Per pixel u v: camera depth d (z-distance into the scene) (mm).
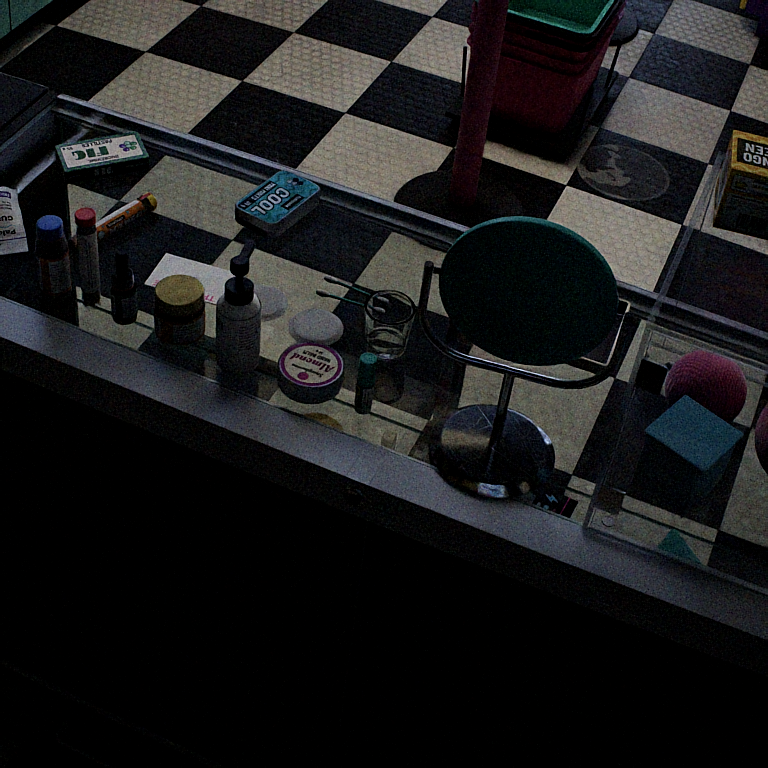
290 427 1215
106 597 1521
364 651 1394
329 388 1231
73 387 1266
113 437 1303
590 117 3319
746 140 1070
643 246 3024
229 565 1364
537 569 1153
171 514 1348
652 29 3795
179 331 1259
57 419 1325
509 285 1074
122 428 1287
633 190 3182
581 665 1255
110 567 1472
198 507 1319
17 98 1565
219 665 1512
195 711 1615
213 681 1544
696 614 1105
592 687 1271
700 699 1215
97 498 1389
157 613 1494
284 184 1448
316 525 1256
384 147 3208
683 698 1224
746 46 3790
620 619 1150
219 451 1233
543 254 1044
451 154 3213
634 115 3433
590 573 1127
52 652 1681
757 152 1059
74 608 1574
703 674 1189
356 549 1254
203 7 3634
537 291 1070
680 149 3338
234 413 1221
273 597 1369
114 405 1256
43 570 1545
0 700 1849
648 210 3129
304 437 1208
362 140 3221
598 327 1078
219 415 1217
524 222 1030
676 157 3309
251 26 3577
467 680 1350
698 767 1287
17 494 1456
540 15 3428
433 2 3772
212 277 1355
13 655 1742
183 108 3254
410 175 3133
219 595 1411
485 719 1385
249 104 3292
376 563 1283
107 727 1745
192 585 1421
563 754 1369
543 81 3122
